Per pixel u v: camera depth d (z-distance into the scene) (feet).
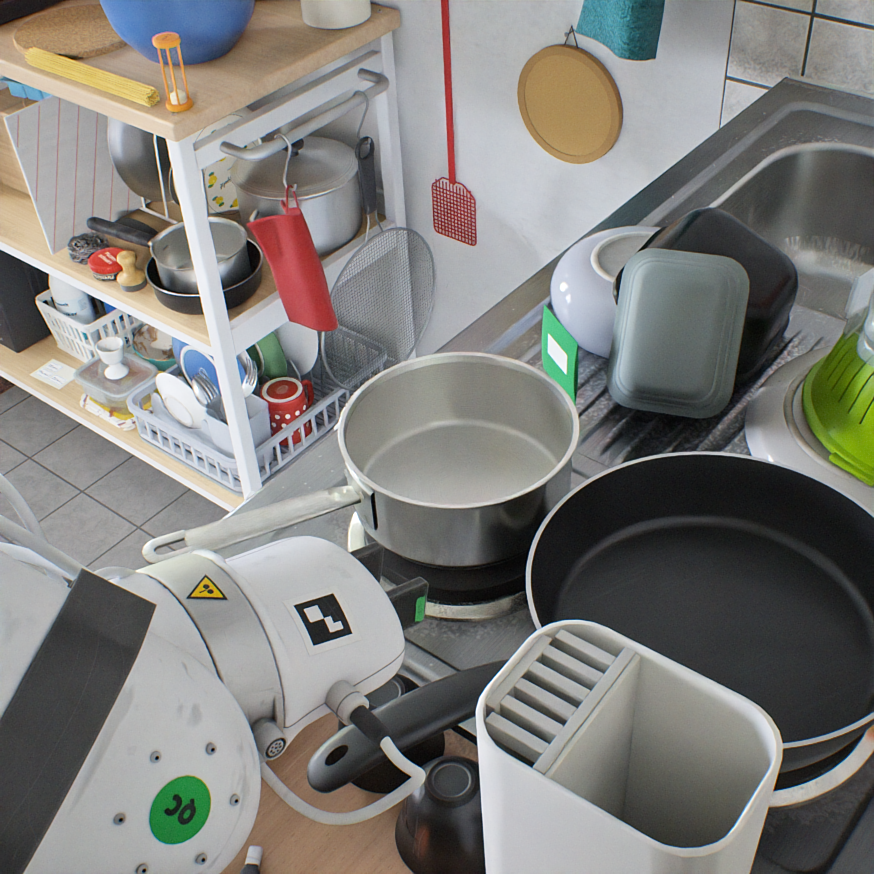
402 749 2.101
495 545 2.581
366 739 2.104
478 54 5.579
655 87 5.060
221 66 5.275
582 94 5.278
